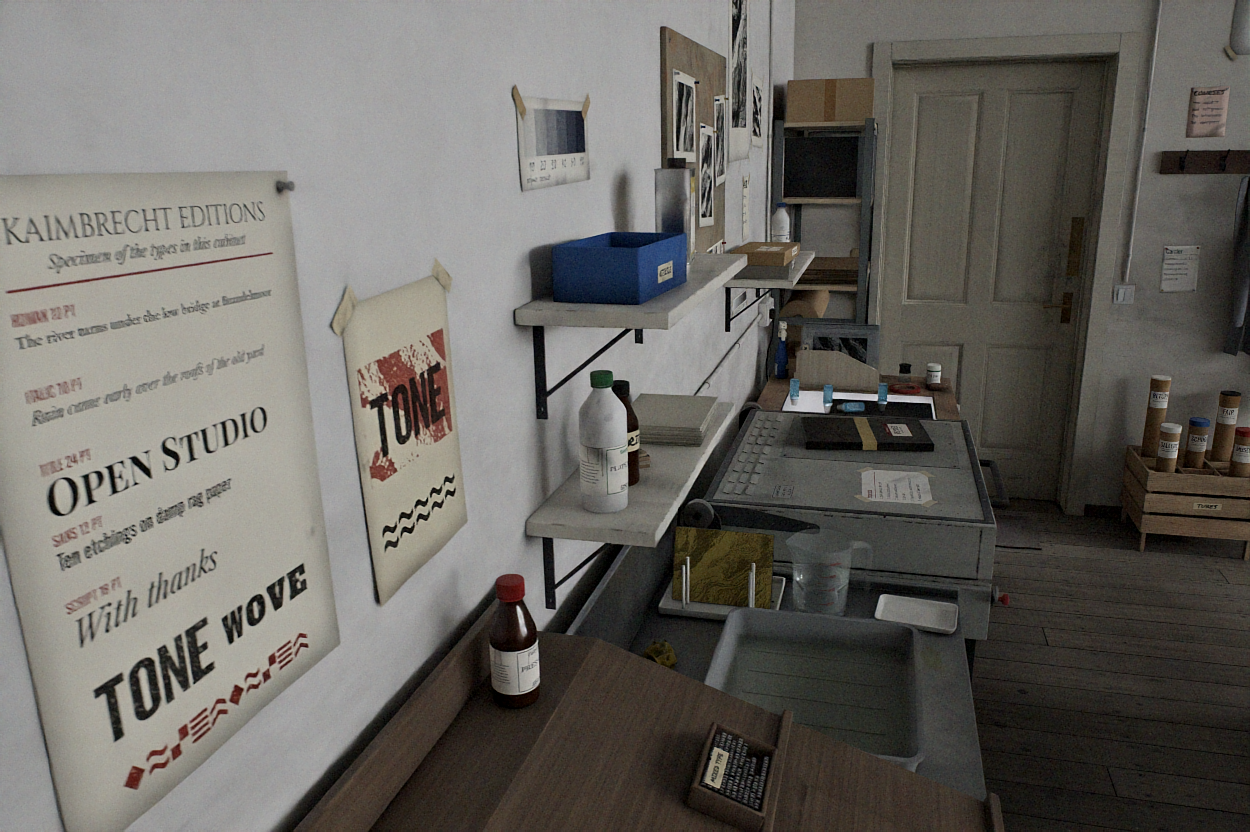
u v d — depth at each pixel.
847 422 2.543
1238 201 3.987
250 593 0.730
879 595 1.894
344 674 0.877
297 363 0.776
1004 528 4.464
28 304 0.527
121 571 0.602
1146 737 2.882
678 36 2.001
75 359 0.560
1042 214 4.448
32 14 0.520
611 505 1.325
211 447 0.679
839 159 3.662
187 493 0.657
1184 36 3.965
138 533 0.614
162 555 0.636
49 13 0.530
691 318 2.380
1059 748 2.840
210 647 0.687
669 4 1.968
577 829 0.905
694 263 1.674
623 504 1.337
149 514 0.623
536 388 1.324
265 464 0.741
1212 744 2.840
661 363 2.081
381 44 0.878
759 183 3.480
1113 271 4.274
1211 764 2.748
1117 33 4.014
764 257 2.770
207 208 0.663
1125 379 4.398
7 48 0.506
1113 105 4.093
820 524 2.000
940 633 1.742
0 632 0.523
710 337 2.660
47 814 0.560
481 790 0.925
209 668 0.687
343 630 0.871
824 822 1.016
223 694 0.704
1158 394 4.246
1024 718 2.994
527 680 1.051
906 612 1.815
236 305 0.698
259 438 0.732
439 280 1.016
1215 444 4.257
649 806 0.962
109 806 0.601
